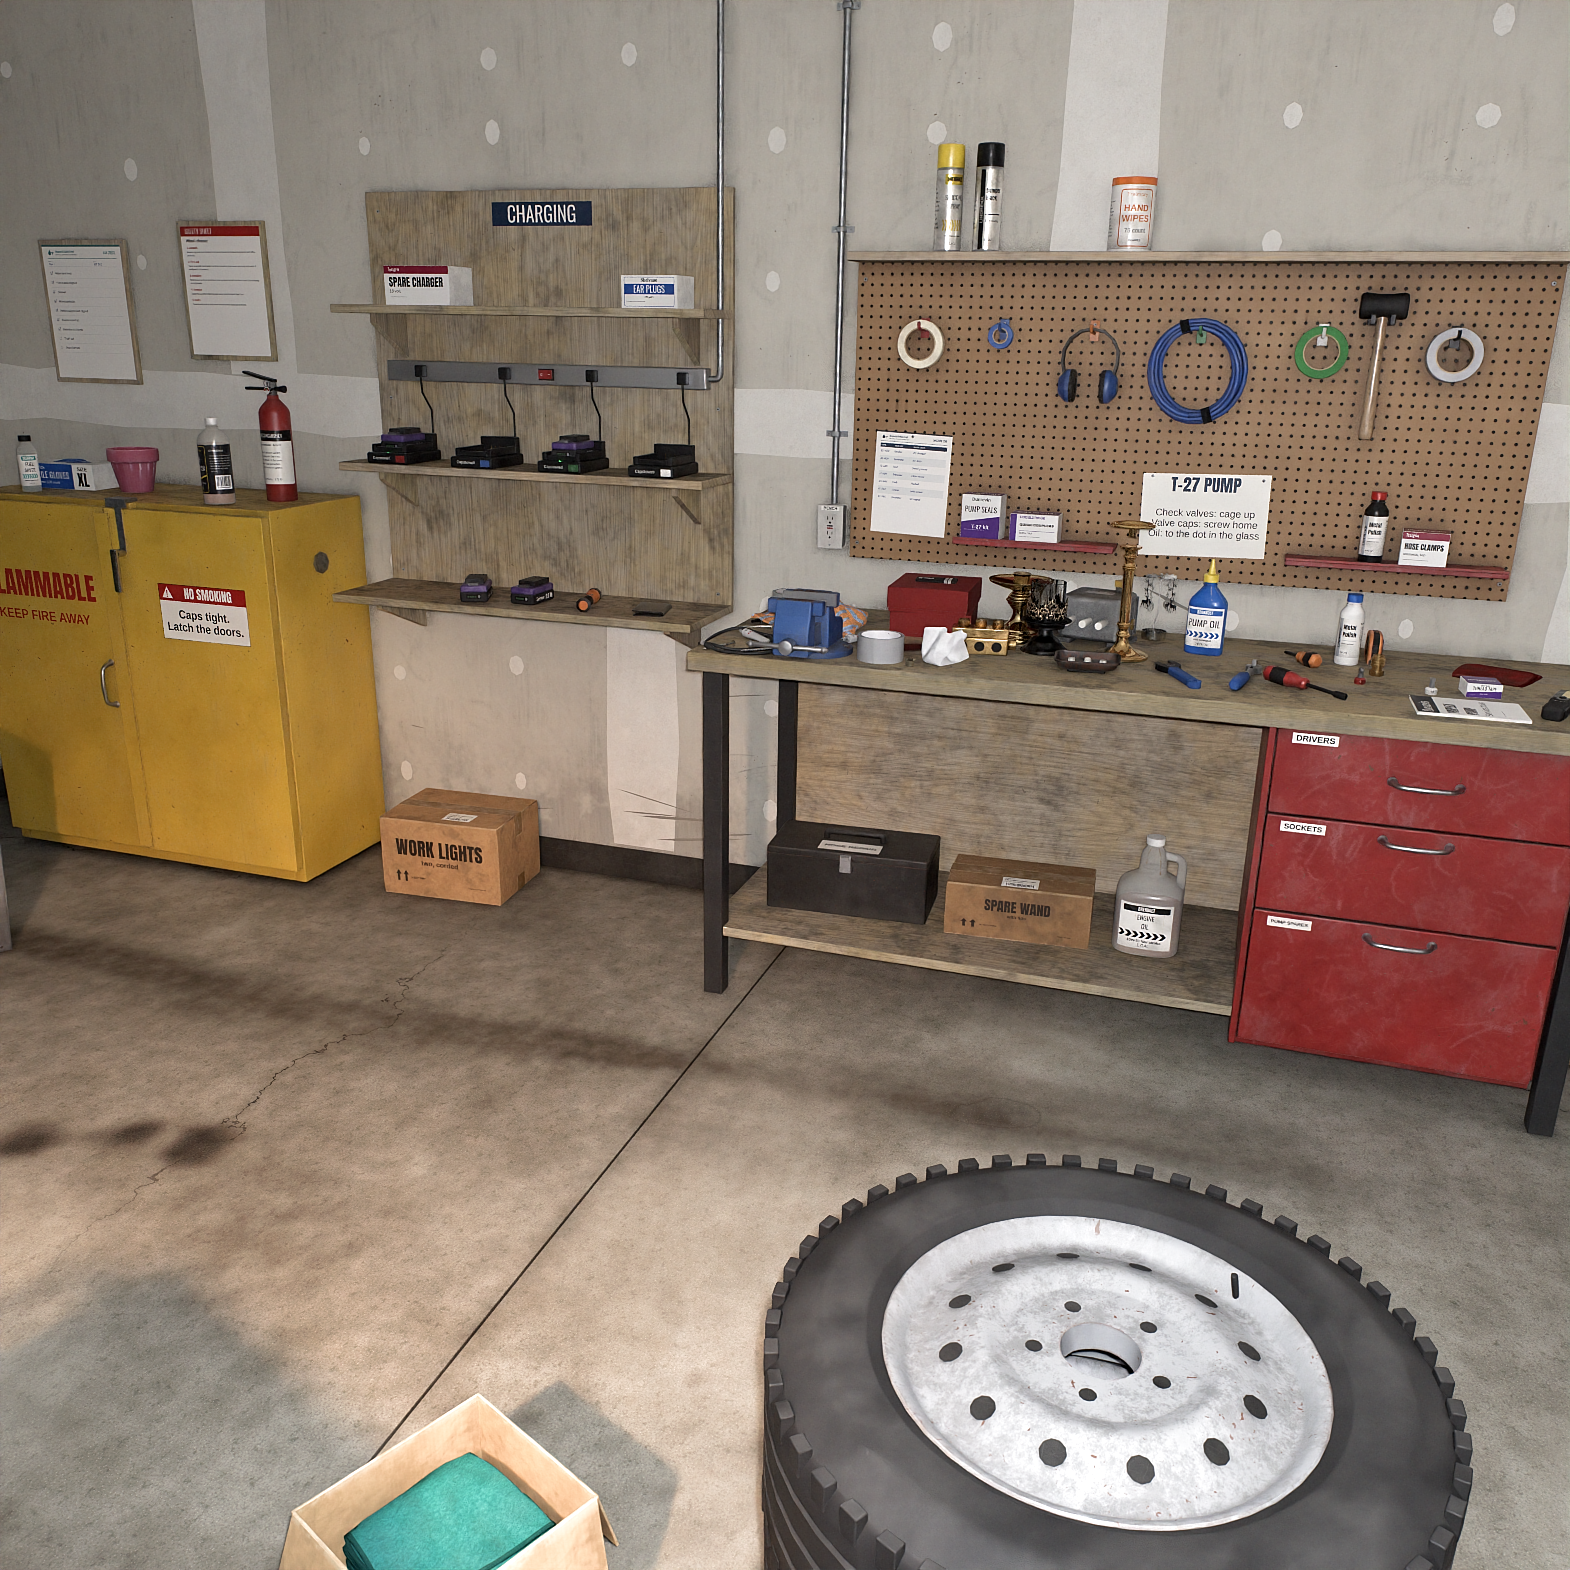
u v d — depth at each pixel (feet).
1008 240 11.029
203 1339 7.544
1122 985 10.491
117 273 13.730
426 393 13.009
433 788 14.106
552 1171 9.099
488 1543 5.494
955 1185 5.260
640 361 12.242
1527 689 9.842
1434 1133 9.717
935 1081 10.276
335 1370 7.338
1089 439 11.205
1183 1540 3.742
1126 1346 4.589
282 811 13.236
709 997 11.505
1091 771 11.940
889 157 11.131
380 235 12.683
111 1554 6.222
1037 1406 4.225
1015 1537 3.727
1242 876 11.789
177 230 13.370
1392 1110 9.998
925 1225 5.045
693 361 12.024
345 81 12.420
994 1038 10.918
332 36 12.333
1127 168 10.600
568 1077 10.241
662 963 12.105
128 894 13.354
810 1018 11.184
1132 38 10.330
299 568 12.888
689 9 11.287
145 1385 7.212
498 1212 8.669
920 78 10.883
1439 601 10.800
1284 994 9.969
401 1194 8.831
